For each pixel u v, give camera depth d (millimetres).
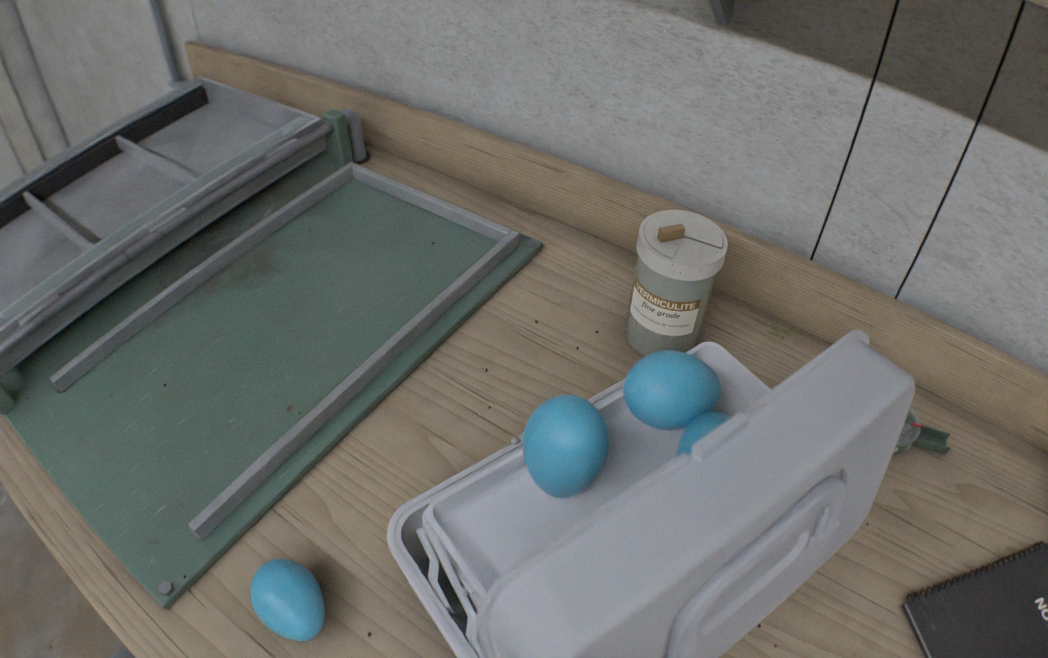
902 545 590
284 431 677
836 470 377
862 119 620
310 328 777
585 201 878
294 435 648
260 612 513
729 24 640
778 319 801
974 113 536
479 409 712
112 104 1697
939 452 657
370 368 710
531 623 303
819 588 566
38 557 1456
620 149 828
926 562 575
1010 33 471
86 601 1388
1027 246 573
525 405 715
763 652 529
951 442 670
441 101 960
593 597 305
